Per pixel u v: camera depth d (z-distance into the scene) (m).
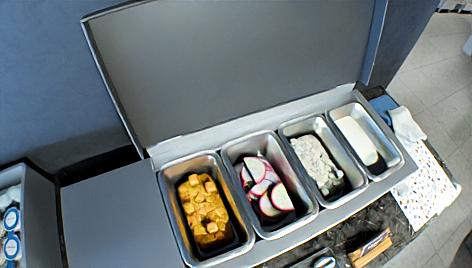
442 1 3.861
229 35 0.432
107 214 0.483
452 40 3.335
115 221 0.476
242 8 0.404
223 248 0.537
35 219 0.451
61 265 0.476
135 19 0.345
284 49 0.500
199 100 0.504
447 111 2.212
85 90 0.468
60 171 0.643
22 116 0.429
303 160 0.623
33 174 0.508
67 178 0.652
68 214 0.476
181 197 0.561
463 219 1.490
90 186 0.519
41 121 0.468
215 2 0.379
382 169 0.613
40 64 0.365
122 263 0.426
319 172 0.604
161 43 0.391
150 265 0.429
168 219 0.487
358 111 0.687
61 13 0.314
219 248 0.536
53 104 0.452
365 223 0.699
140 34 0.366
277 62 0.516
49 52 0.357
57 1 0.294
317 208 0.498
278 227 0.565
